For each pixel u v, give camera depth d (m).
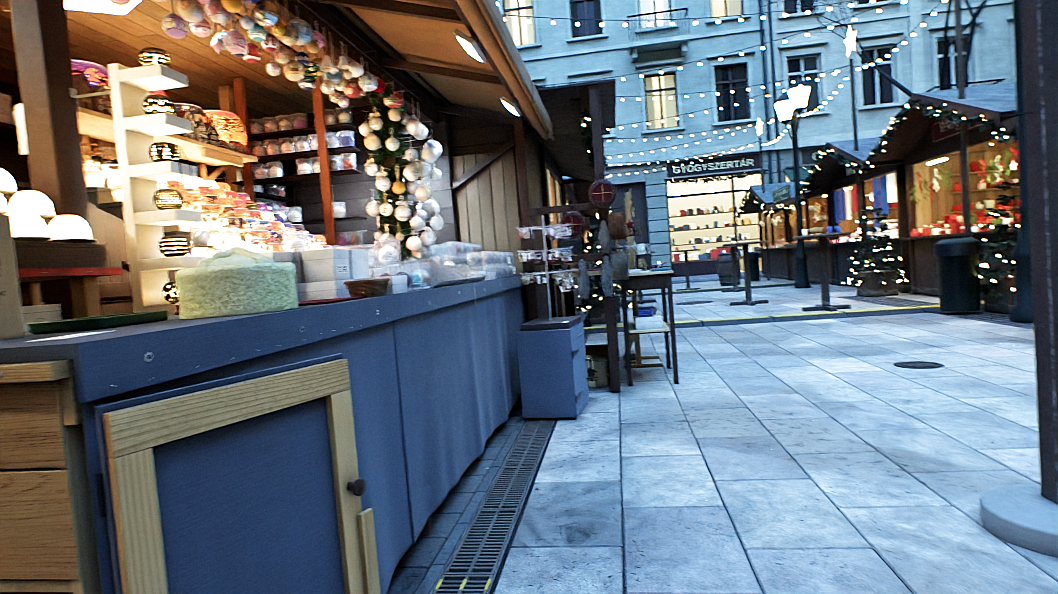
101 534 0.822
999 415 3.076
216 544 0.924
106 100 2.605
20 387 0.807
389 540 1.793
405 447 1.946
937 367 4.303
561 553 1.976
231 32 2.206
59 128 1.876
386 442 1.828
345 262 2.009
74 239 1.653
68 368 0.795
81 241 1.677
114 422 0.792
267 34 2.449
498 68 2.993
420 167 3.660
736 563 1.825
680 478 2.557
